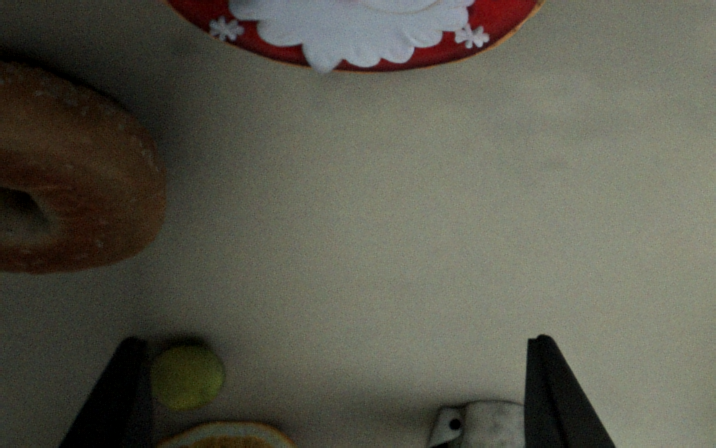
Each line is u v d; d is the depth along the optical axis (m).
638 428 0.610
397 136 0.430
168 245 0.479
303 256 0.487
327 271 0.496
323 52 0.368
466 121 0.424
